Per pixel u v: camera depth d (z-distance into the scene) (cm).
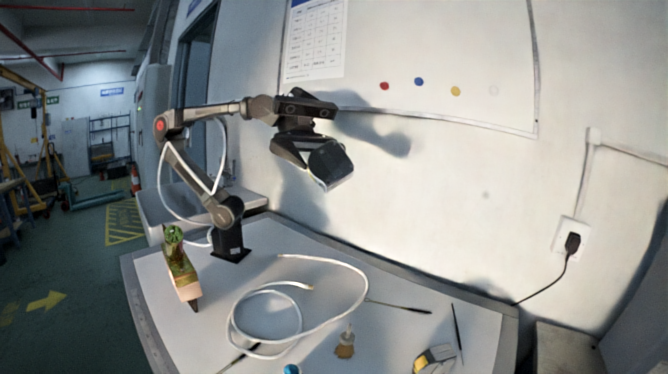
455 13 36.4
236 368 27.5
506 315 37.3
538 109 31.0
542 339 28.6
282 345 33.9
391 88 52.9
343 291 49.6
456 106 43.9
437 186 52.4
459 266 51.5
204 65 191.3
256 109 46.2
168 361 24.6
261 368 28.5
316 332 37.6
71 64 303.3
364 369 29.8
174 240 36.7
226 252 56.3
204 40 342.5
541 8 22.9
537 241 37.1
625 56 13.2
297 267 57.4
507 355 26.8
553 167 32.5
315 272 56.0
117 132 517.4
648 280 12.4
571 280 30.4
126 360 70.6
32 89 153.3
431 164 52.3
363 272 55.6
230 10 94.5
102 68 398.0
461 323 37.8
